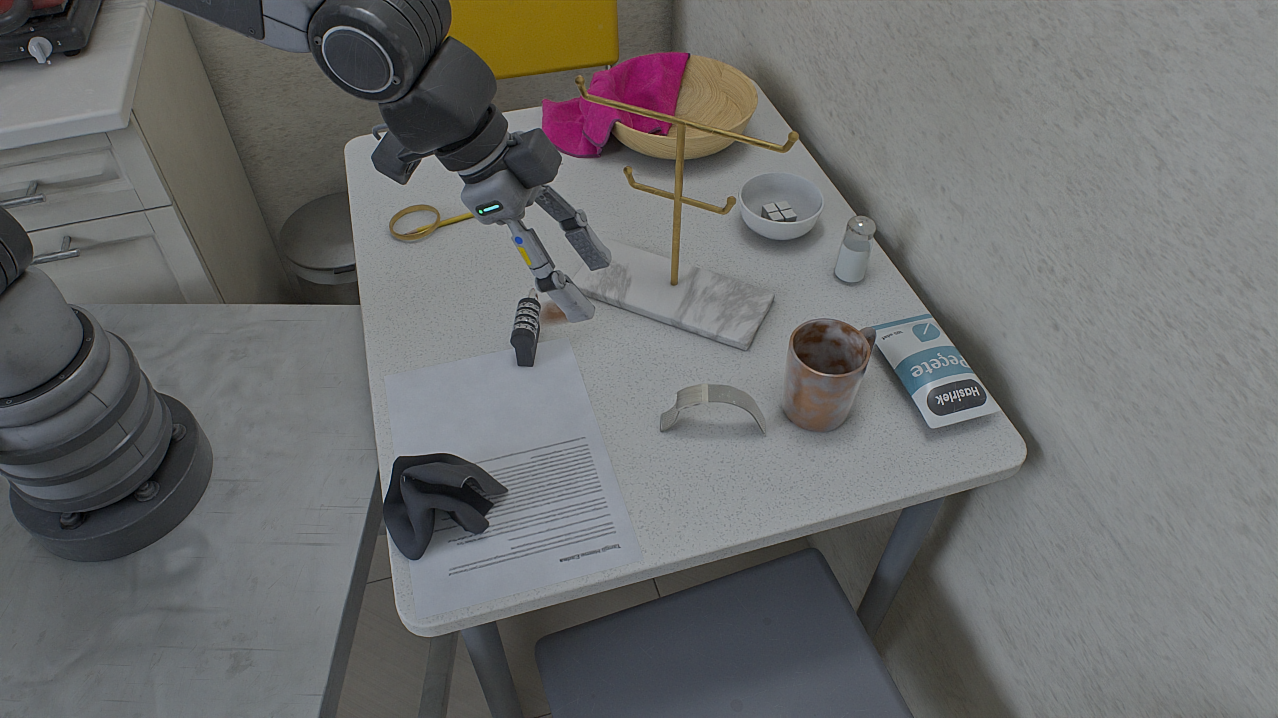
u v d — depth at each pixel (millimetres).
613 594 1564
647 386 923
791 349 829
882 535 1307
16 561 880
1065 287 796
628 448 867
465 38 1479
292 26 427
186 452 922
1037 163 796
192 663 808
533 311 931
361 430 1001
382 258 1064
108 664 806
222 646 820
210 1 425
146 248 1229
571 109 1278
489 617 756
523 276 1041
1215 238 623
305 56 1586
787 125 1268
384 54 420
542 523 807
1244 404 629
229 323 1120
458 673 1463
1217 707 712
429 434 878
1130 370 737
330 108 1676
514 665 1473
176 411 961
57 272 1210
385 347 961
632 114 1224
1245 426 632
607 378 930
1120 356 745
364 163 1202
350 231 1651
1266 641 650
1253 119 572
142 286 1268
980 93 855
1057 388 838
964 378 882
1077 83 724
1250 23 557
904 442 872
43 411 757
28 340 736
